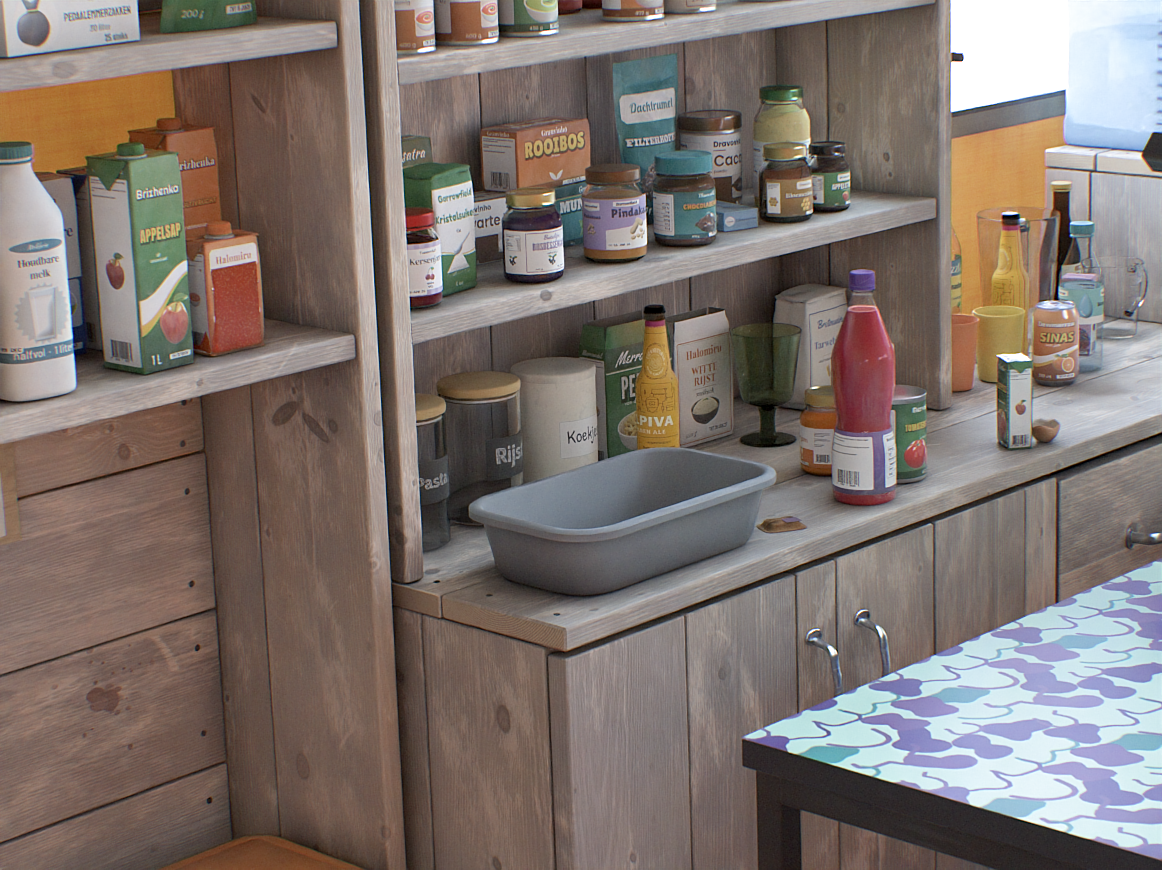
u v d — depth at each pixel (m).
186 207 2.976
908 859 3.457
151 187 2.788
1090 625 3.219
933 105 3.693
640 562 3.048
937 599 3.420
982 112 4.352
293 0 2.944
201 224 2.995
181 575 3.214
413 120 3.377
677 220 3.407
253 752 3.272
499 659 3.004
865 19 3.744
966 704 2.973
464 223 3.174
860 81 3.771
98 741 3.161
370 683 3.089
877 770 2.793
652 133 3.562
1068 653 3.125
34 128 3.054
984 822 2.688
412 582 3.102
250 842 3.198
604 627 2.965
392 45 2.955
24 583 3.052
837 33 3.782
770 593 3.173
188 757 3.263
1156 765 2.780
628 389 3.521
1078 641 3.164
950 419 3.748
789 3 3.438
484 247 3.354
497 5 3.154
